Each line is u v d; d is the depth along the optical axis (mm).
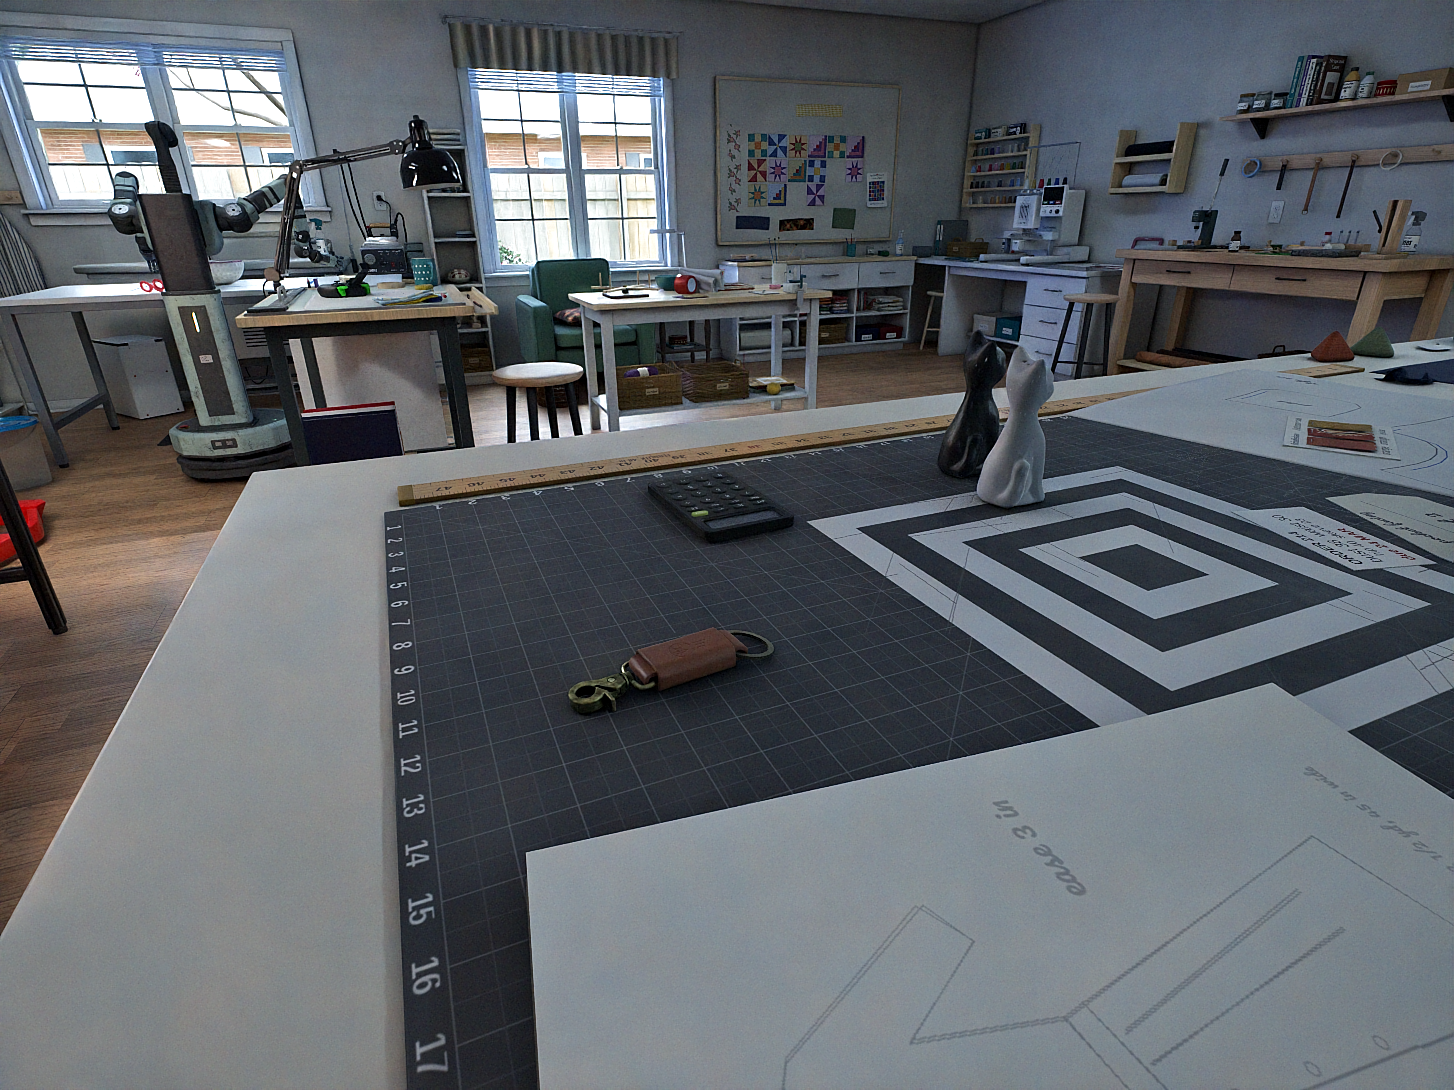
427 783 297
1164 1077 180
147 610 2397
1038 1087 178
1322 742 289
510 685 359
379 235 5268
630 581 459
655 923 221
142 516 3162
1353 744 288
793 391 4358
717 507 550
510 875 255
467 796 290
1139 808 261
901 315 6716
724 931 218
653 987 202
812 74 5971
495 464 690
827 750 313
